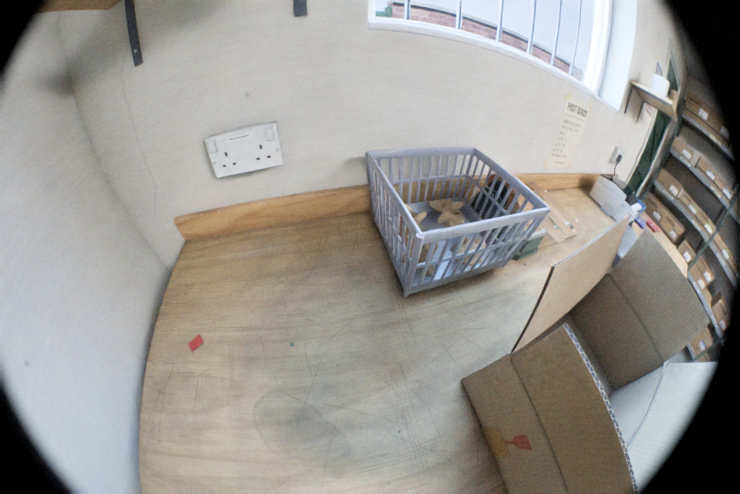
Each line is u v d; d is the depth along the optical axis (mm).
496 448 162
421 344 311
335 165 468
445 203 493
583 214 544
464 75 367
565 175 614
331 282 402
